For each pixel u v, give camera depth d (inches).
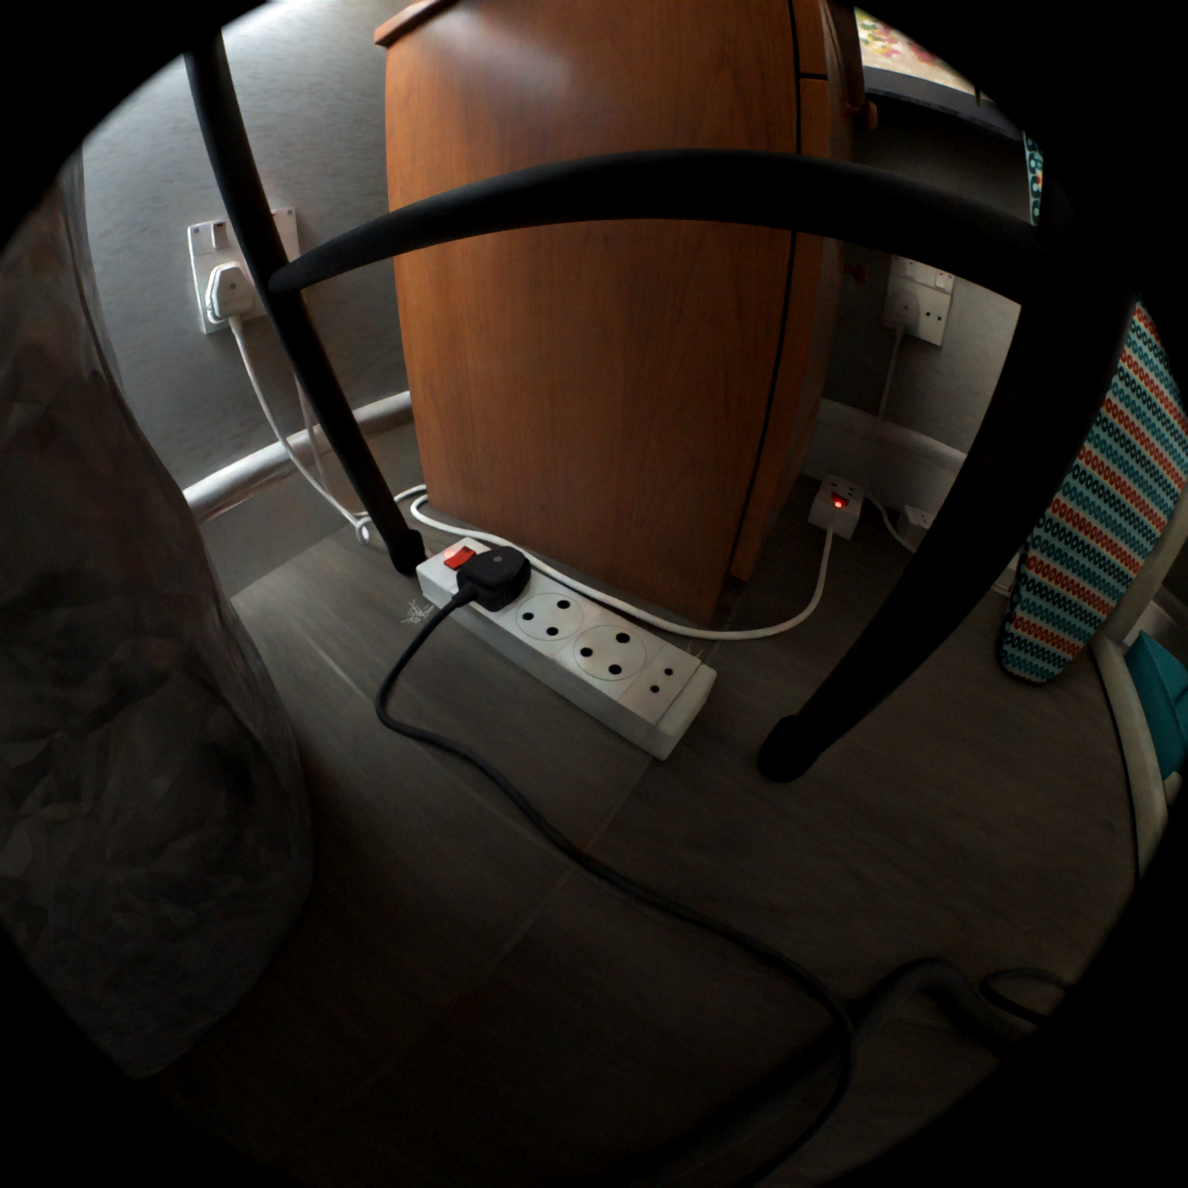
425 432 18.18
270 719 7.73
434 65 6.53
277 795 6.44
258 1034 4.34
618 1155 3.06
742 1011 5.53
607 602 14.95
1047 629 9.52
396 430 20.49
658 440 11.77
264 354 13.43
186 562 5.04
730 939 6.81
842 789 9.46
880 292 15.95
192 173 6.36
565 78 5.86
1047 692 10.33
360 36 6.10
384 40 5.69
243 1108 2.49
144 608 3.84
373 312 16.65
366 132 10.47
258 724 6.77
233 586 15.94
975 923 5.24
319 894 7.57
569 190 3.29
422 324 14.49
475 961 6.80
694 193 2.73
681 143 6.12
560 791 10.16
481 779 10.40
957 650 12.92
